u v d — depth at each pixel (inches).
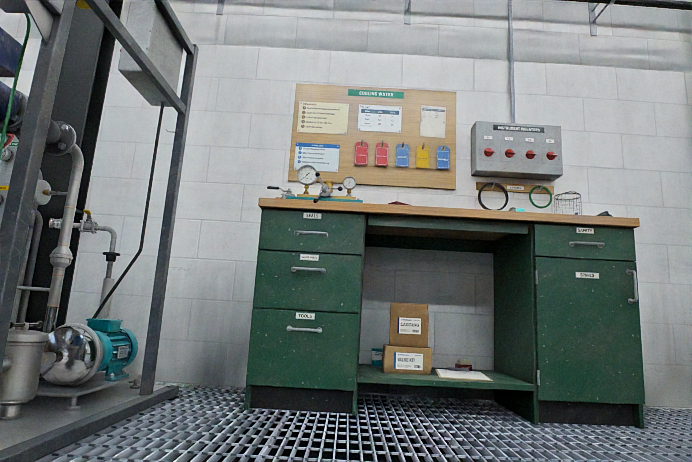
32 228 86.10
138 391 70.79
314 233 73.39
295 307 72.72
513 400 79.55
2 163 79.45
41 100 41.23
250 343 71.53
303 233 73.56
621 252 74.93
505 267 87.77
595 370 71.09
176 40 74.13
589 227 75.74
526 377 74.46
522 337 77.22
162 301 71.20
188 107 77.71
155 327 69.67
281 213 75.79
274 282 73.49
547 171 96.05
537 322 72.55
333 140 100.99
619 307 73.10
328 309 72.70
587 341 71.99
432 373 80.19
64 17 43.50
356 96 103.17
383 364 78.95
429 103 102.98
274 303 72.82
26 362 50.33
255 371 70.69
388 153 100.48
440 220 76.66
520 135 97.64
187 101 77.28
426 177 99.44
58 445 44.61
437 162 99.31
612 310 73.00
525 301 76.83
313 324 72.21
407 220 76.61
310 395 72.28
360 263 74.22
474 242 94.87
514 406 78.90
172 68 73.26
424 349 78.15
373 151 100.55
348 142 100.92
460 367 87.28
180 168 75.72
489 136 97.46
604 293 73.54
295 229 75.27
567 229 75.64
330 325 72.20
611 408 72.19
